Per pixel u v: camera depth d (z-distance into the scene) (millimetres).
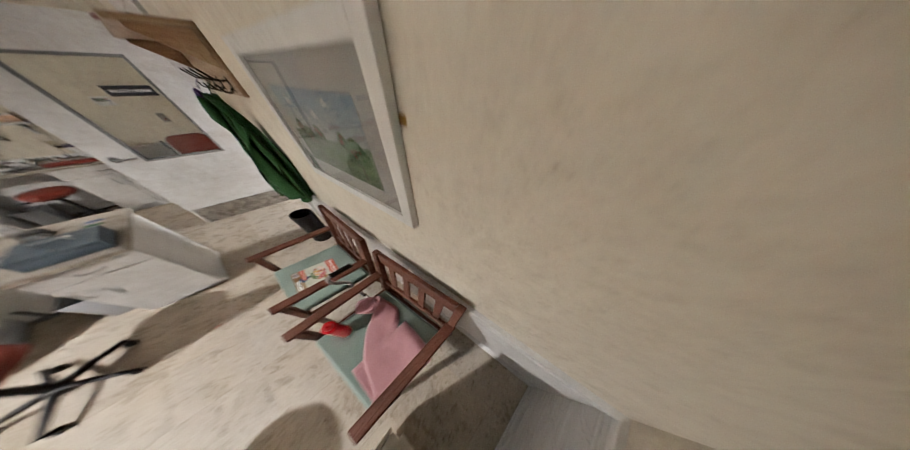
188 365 1204
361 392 815
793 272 149
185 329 1371
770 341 191
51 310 1422
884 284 127
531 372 917
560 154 197
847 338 155
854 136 101
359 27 222
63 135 1414
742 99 114
